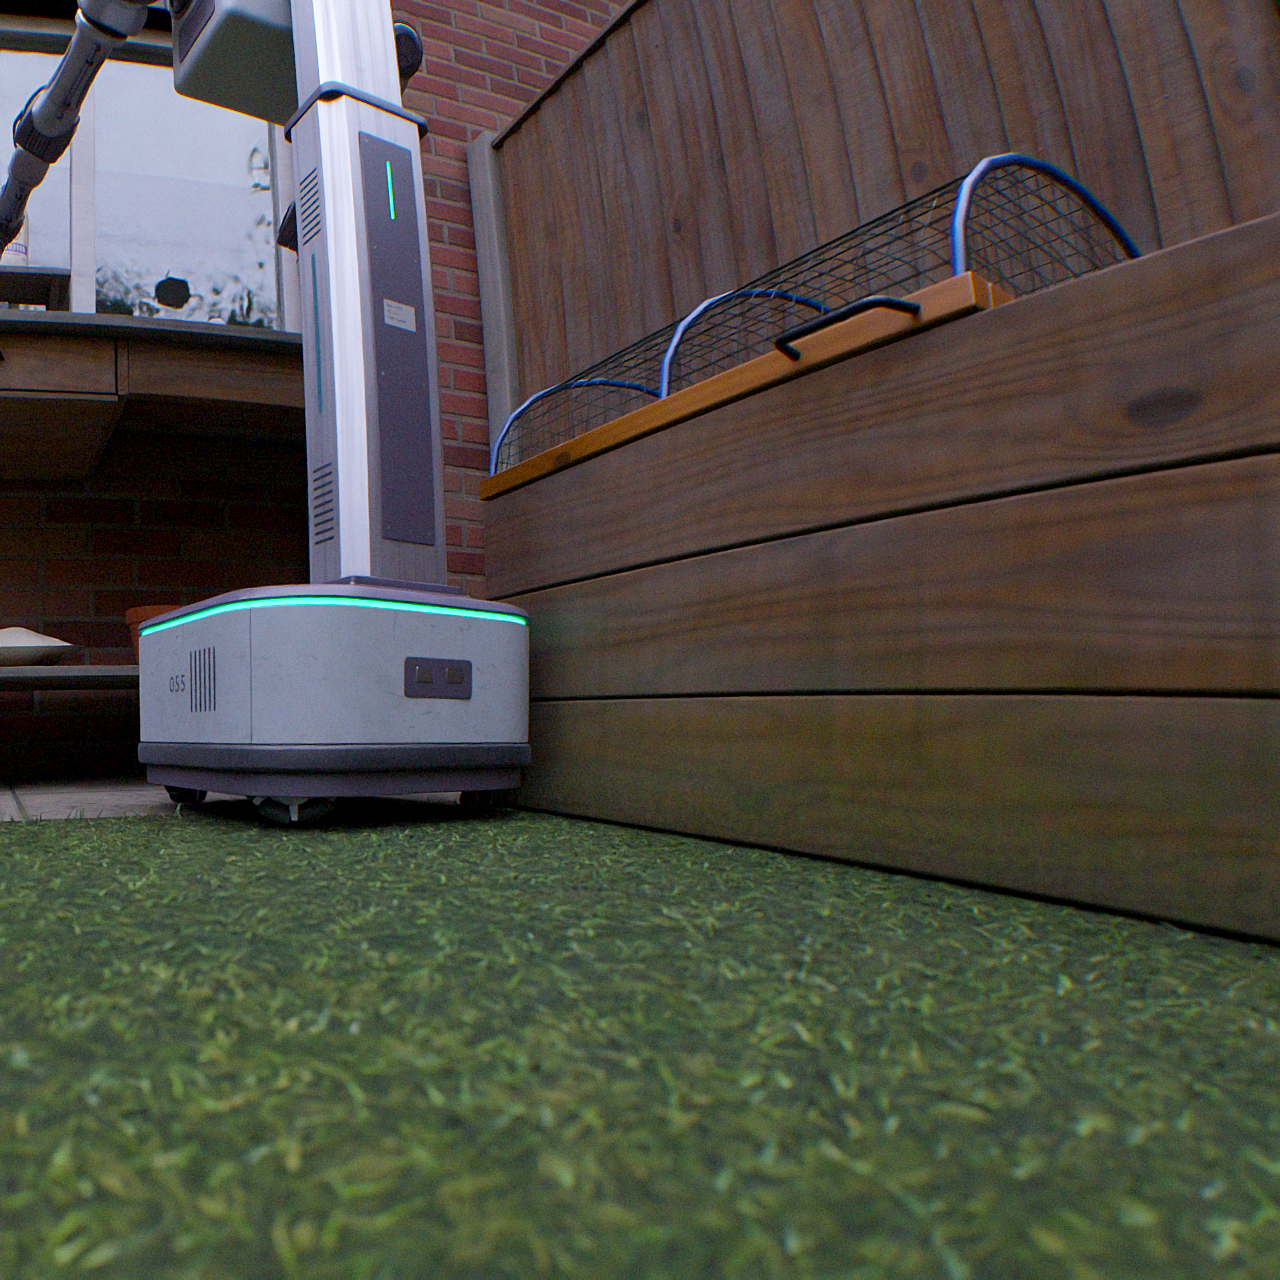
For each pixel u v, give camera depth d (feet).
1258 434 0.843
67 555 6.065
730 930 1.349
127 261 10.308
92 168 5.847
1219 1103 0.519
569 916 1.512
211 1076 0.854
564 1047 0.881
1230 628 0.961
